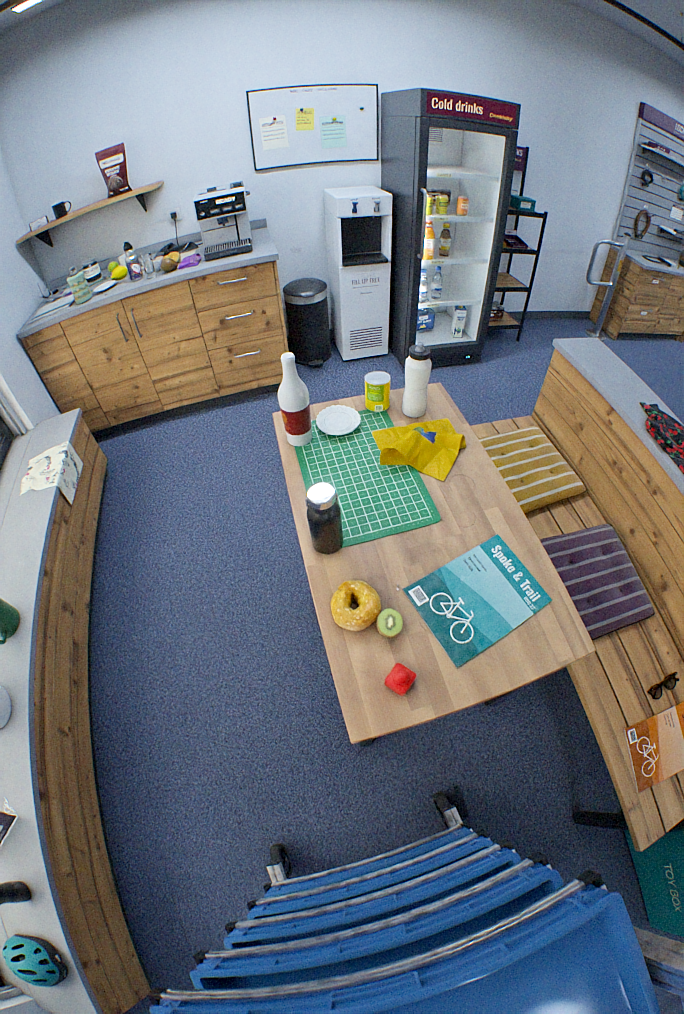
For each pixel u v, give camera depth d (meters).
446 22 1.085
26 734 0.853
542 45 1.169
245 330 2.024
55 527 1.406
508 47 1.217
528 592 0.857
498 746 1.270
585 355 1.282
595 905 0.240
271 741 1.310
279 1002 0.216
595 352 1.301
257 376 2.284
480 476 1.068
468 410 2.340
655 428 1.008
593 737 1.242
